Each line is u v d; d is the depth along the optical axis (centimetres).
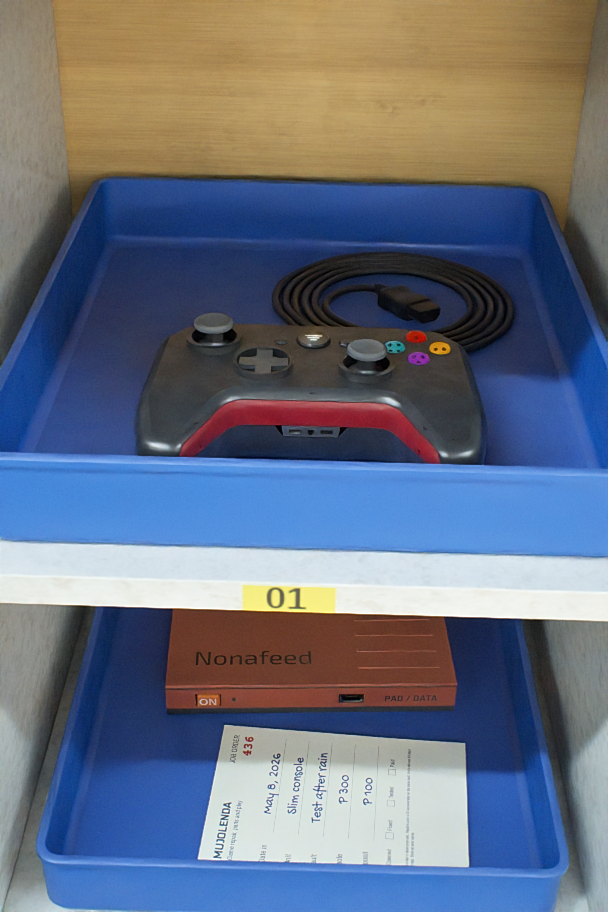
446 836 65.7
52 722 72.6
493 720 73.4
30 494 46.5
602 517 46.5
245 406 51.0
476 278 68.9
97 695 73.8
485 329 63.4
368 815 66.9
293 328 55.6
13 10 59.0
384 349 51.6
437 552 47.9
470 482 45.8
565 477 45.3
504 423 56.2
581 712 65.4
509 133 70.6
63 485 46.3
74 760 67.2
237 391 50.9
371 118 70.3
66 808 65.3
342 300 67.2
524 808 67.6
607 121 63.3
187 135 71.2
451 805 67.5
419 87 69.2
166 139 71.3
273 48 68.2
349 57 68.4
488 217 72.0
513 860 64.6
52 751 71.0
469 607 46.8
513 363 61.2
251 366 52.1
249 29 67.6
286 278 68.3
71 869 59.6
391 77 69.0
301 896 60.4
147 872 59.6
